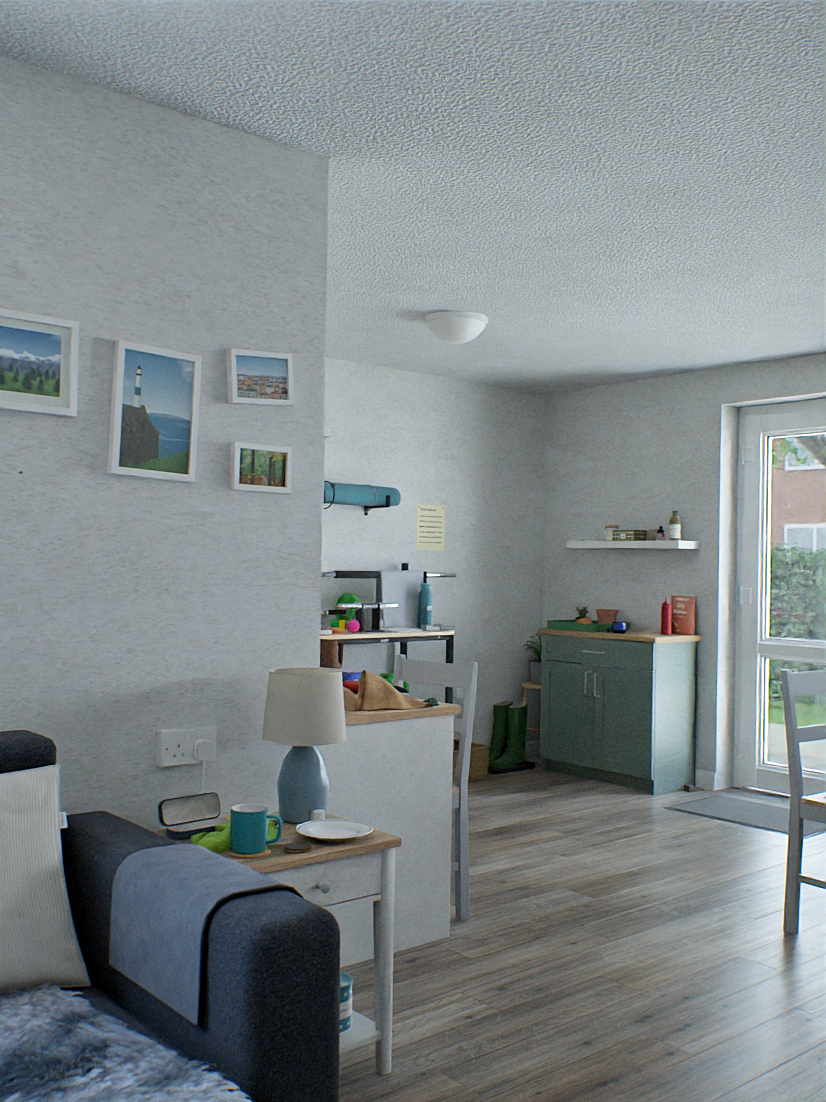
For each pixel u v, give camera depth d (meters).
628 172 2.951
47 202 2.396
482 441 6.426
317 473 2.871
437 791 3.389
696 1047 2.667
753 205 3.201
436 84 2.430
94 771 2.471
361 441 5.839
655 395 6.124
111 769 2.498
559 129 2.668
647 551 6.145
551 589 6.708
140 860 1.977
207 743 2.594
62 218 2.418
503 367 5.897
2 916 1.919
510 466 6.580
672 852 4.491
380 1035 2.490
